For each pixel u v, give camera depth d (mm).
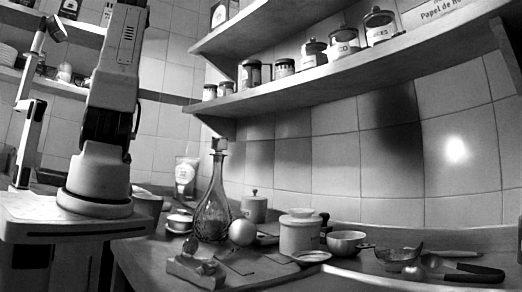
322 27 1003
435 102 527
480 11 309
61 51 1525
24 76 816
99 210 362
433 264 289
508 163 298
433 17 422
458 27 346
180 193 1290
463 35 367
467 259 254
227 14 1428
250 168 1120
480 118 401
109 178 402
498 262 188
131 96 503
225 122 1304
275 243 616
